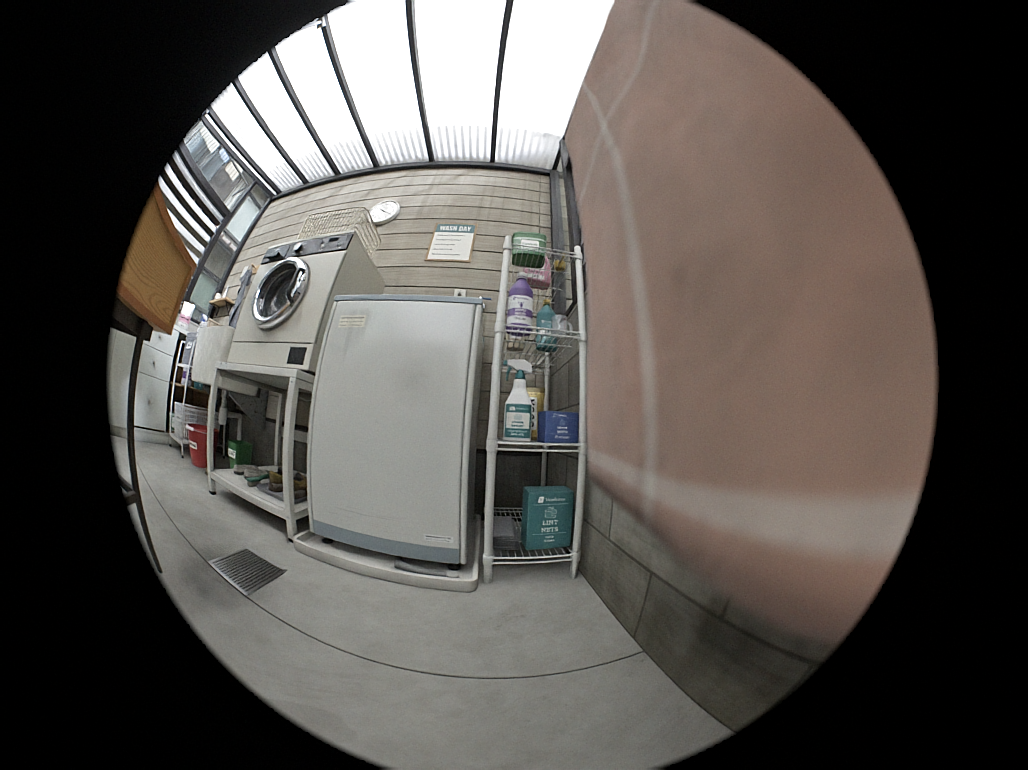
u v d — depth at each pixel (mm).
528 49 566
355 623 285
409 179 1572
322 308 745
